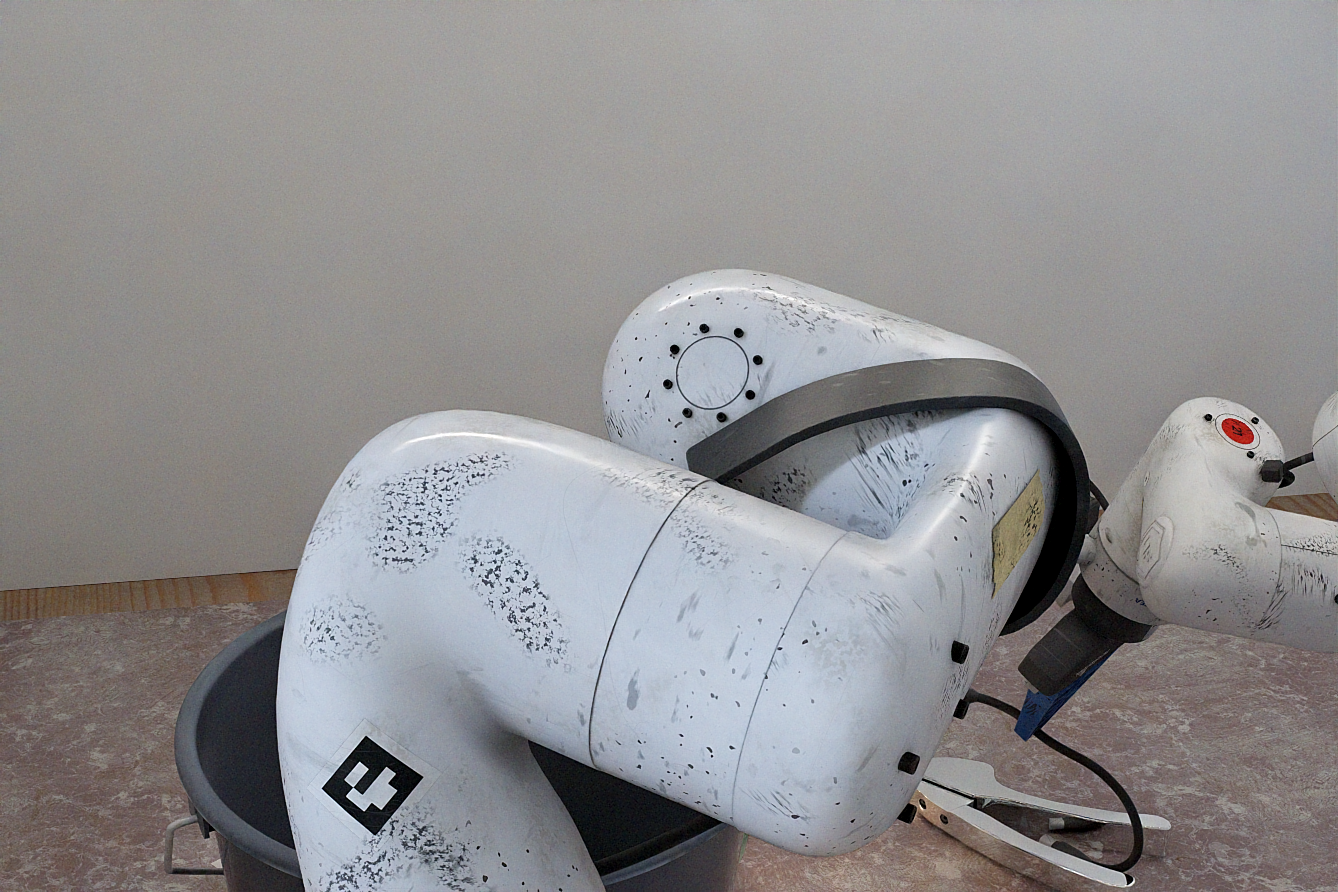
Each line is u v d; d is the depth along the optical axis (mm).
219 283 1706
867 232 1787
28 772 1541
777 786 542
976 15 1725
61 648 1699
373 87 1663
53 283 1682
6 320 1688
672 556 554
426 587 562
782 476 640
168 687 1648
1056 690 1334
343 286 1726
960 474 596
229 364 1736
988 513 589
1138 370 1888
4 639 1710
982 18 1727
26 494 1752
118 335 1710
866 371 634
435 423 589
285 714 565
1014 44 1741
